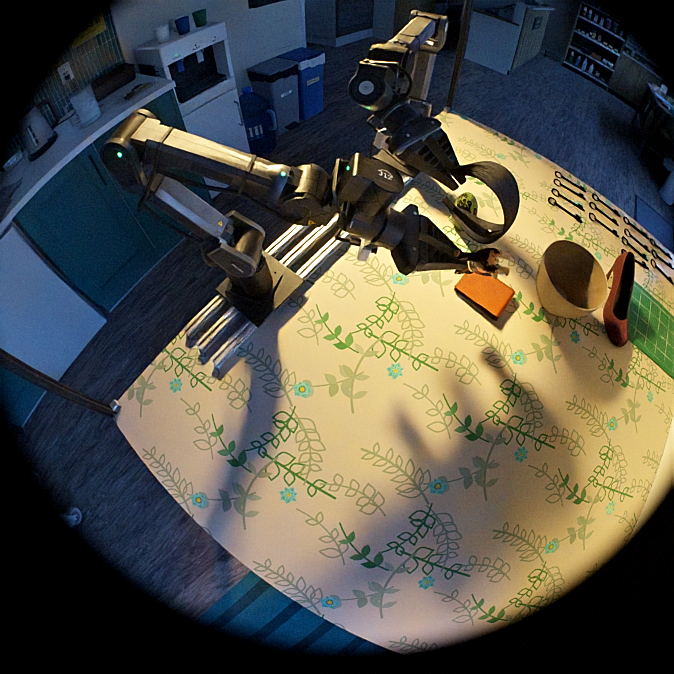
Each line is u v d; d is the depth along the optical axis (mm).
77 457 1046
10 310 816
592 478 482
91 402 464
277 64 1825
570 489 477
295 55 1914
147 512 978
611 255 786
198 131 1482
